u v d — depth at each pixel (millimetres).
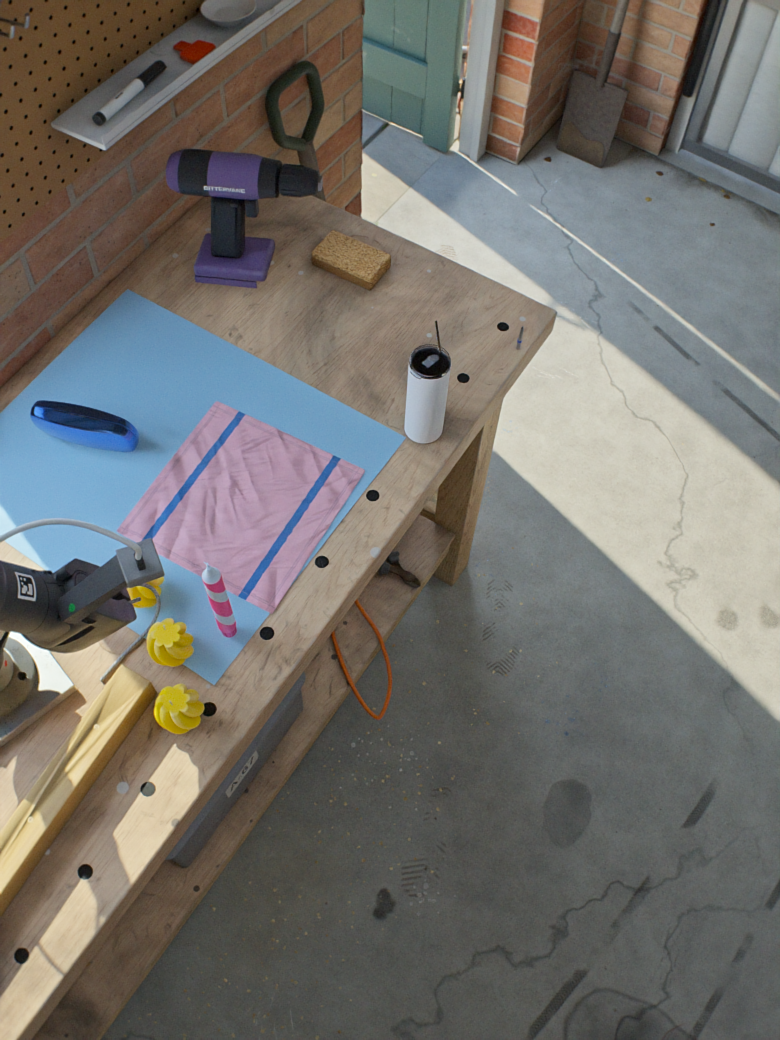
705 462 2371
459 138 2880
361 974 1774
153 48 1214
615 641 2130
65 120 1136
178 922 1588
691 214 2819
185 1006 1733
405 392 1363
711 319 2608
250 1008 1736
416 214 2776
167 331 1409
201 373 1371
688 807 1946
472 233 2742
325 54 1642
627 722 2037
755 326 2602
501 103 2736
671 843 1909
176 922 1587
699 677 2090
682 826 1926
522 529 2265
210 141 1495
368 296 1452
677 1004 1748
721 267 2711
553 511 2291
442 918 1831
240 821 1679
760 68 2583
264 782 1715
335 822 1921
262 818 1921
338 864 1880
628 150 2958
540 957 1795
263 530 1247
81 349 1390
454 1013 1741
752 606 2178
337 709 1872
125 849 1045
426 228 2748
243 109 1530
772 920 1828
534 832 1919
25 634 889
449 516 1933
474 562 2219
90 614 925
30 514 1252
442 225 2756
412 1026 1727
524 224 2768
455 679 2079
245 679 1150
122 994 1523
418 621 2144
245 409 1342
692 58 2657
